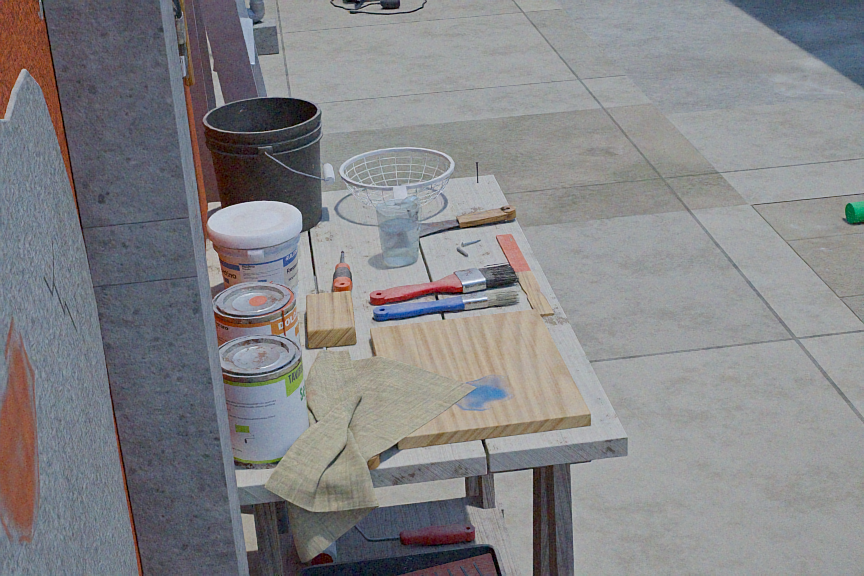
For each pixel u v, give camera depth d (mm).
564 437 1649
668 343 3505
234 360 1616
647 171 4635
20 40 1044
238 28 2473
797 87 5396
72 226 1177
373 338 1875
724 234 4119
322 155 4967
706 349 3465
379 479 1617
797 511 2808
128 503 1371
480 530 2427
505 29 6450
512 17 6650
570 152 4852
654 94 5412
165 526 1395
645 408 3217
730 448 3039
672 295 3758
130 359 1311
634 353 3467
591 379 1775
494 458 1631
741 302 3696
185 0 2469
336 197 2419
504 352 1817
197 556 1415
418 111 5378
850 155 4673
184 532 1401
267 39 6237
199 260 1326
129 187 1239
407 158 4888
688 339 3519
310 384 1766
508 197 4490
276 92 5719
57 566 951
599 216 4300
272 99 2343
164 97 1208
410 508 2502
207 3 2449
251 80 2514
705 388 3286
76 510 1050
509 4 6894
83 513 1080
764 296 3722
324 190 4641
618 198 4430
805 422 3121
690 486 2912
